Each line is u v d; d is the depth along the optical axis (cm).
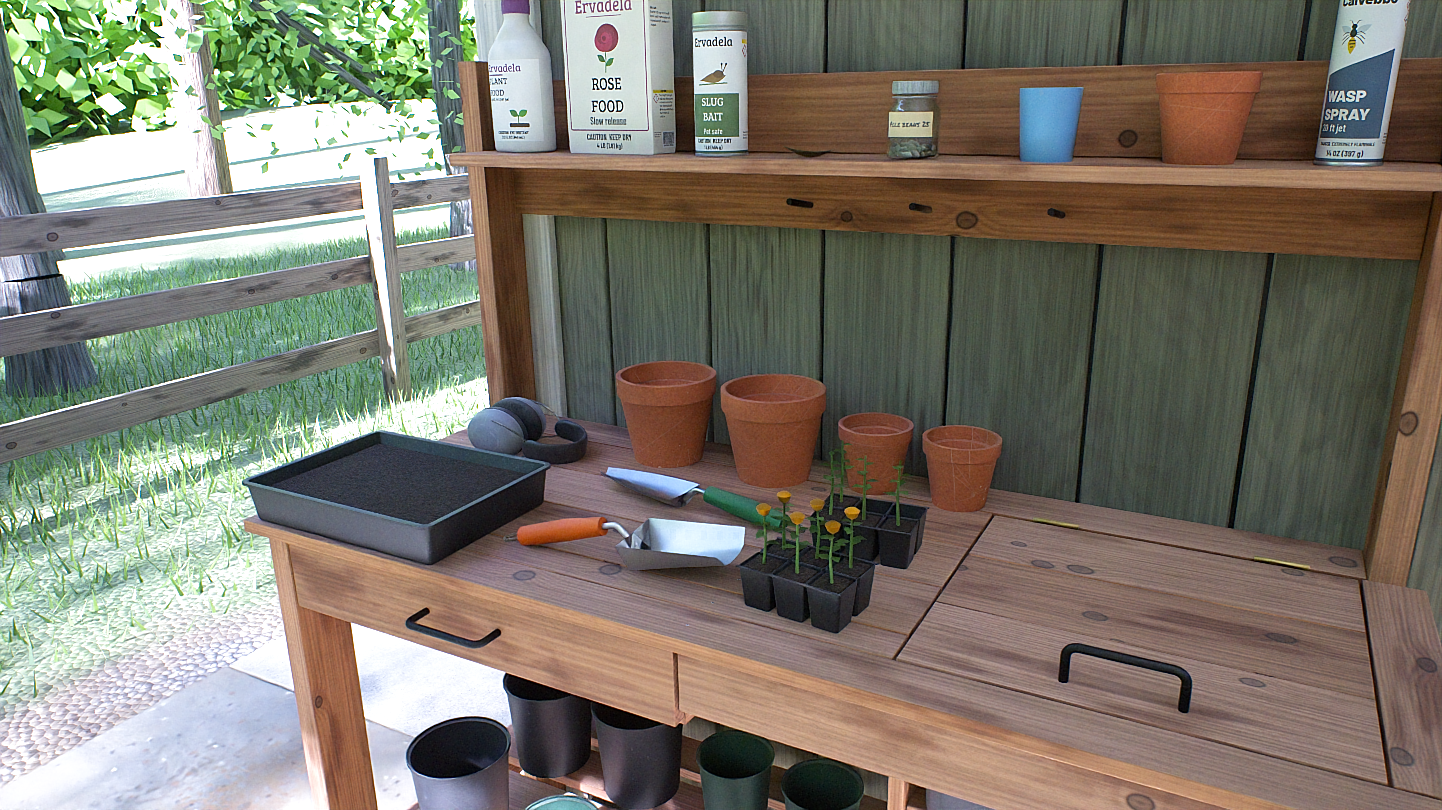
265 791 216.6
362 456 150.1
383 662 266.0
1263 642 104.7
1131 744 88.5
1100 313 135.2
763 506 110.0
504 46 152.4
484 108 162.6
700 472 154.4
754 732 108.2
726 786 159.9
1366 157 105.4
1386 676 98.3
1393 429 115.5
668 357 170.9
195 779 220.7
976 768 96.1
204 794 215.9
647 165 140.1
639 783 166.9
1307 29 117.2
